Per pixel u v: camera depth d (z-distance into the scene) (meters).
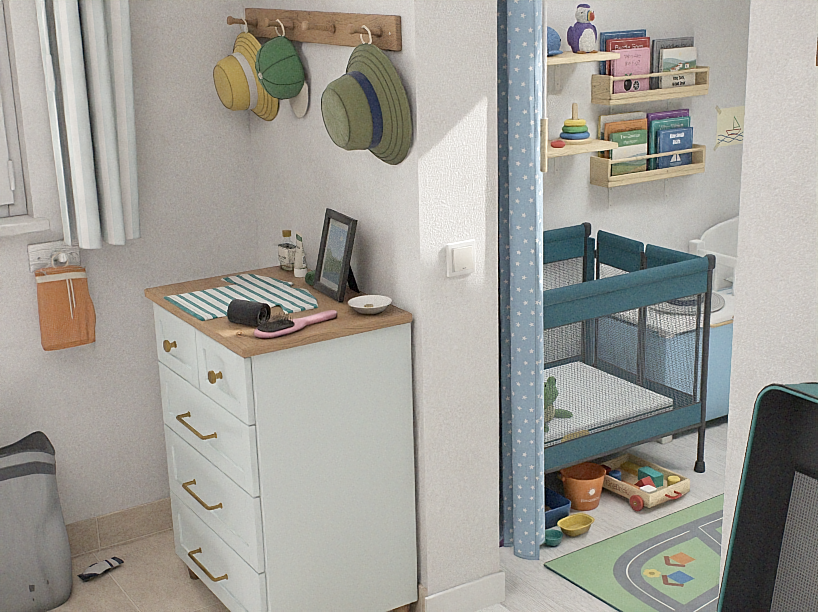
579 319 3.537
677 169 4.363
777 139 1.862
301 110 3.186
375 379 2.872
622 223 4.413
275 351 2.705
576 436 3.644
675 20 4.327
